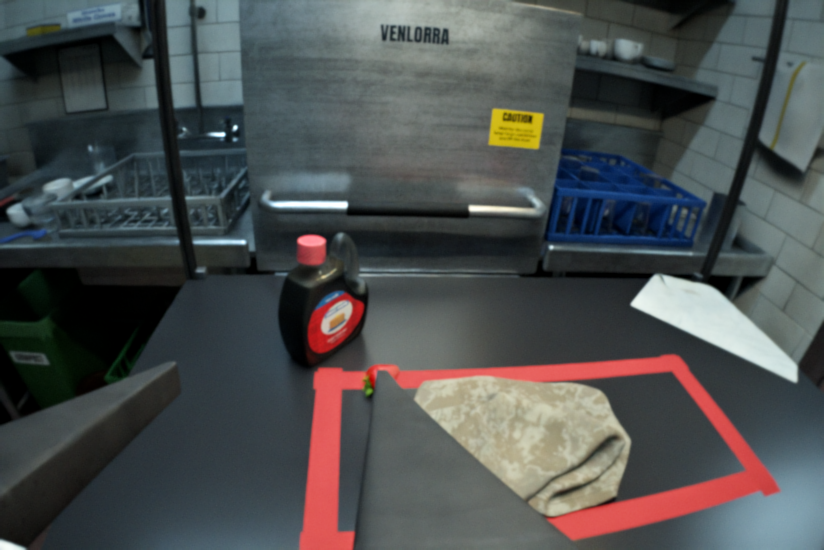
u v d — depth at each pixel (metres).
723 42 1.152
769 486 0.409
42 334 1.162
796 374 0.591
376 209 0.826
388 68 0.767
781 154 0.921
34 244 0.878
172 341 0.621
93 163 1.344
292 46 0.733
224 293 0.745
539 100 0.811
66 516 0.354
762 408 0.528
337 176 0.872
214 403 0.522
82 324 1.388
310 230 0.929
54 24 1.098
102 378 1.401
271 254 0.952
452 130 0.836
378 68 0.766
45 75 1.296
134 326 1.917
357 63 0.759
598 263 1.002
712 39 1.201
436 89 0.793
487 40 0.747
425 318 0.711
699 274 0.869
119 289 1.806
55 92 1.336
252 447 0.468
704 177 1.339
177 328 0.649
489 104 0.812
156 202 0.963
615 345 0.664
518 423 0.490
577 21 0.729
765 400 0.543
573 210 1.040
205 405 0.517
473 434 0.451
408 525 0.071
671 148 1.513
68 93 1.343
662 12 1.329
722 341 0.676
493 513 0.073
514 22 0.730
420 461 0.092
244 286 0.769
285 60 0.745
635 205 1.054
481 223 0.946
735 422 0.508
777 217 1.023
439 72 0.776
